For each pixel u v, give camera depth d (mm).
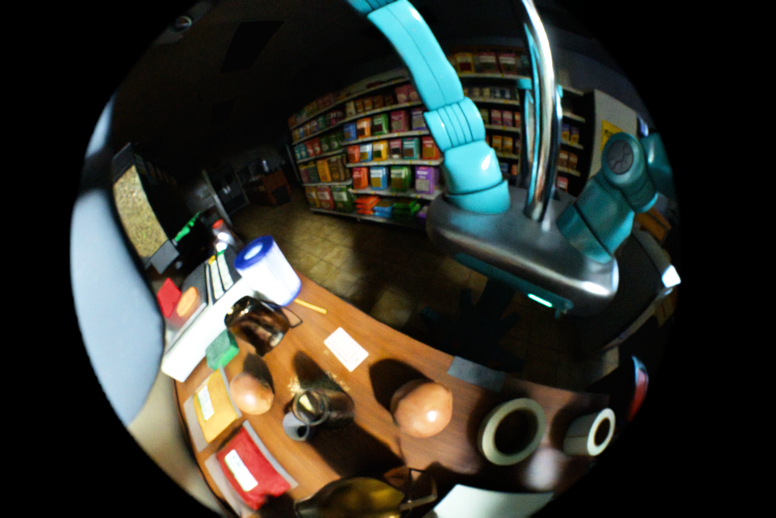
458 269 1447
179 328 197
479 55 572
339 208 2501
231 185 5308
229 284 303
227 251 460
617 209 74
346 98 1409
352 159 1907
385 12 84
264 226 3319
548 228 220
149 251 246
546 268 181
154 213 249
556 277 168
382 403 180
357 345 258
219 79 979
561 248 180
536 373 600
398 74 1182
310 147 2141
